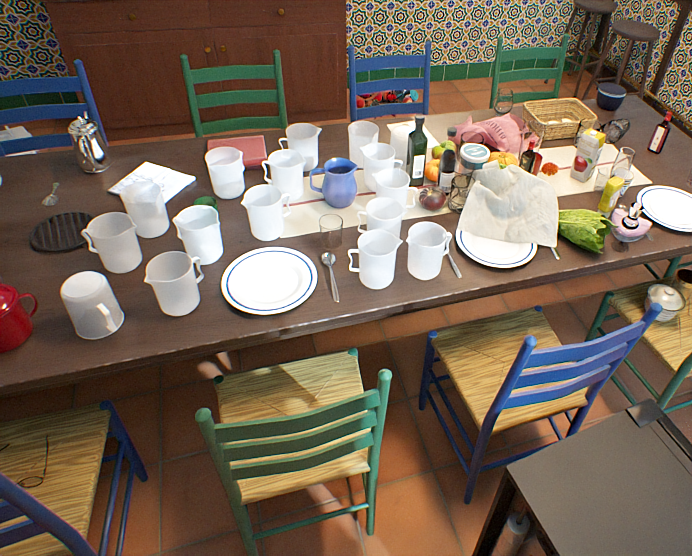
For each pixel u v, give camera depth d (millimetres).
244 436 1129
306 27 3245
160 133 3389
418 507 1864
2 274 1502
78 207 1732
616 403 2238
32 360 1312
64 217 1673
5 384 1260
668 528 1226
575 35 4442
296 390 1650
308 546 1746
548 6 4192
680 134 2420
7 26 3136
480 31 4139
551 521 1216
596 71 3921
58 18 2804
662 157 2260
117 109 3188
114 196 1786
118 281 1518
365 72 4045
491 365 1778
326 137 2159
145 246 1628
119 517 1763
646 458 1347
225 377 1663
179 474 1880
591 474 1305
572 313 2587
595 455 1342
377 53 3982
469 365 1770
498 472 1979
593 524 1219
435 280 1623
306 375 1692
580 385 1547
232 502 1388
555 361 1343
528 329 1902
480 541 1579
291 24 3206
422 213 1852
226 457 1195
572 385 1518
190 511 1795
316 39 3307
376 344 2358
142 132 3348
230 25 3099
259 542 1743
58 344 1351
